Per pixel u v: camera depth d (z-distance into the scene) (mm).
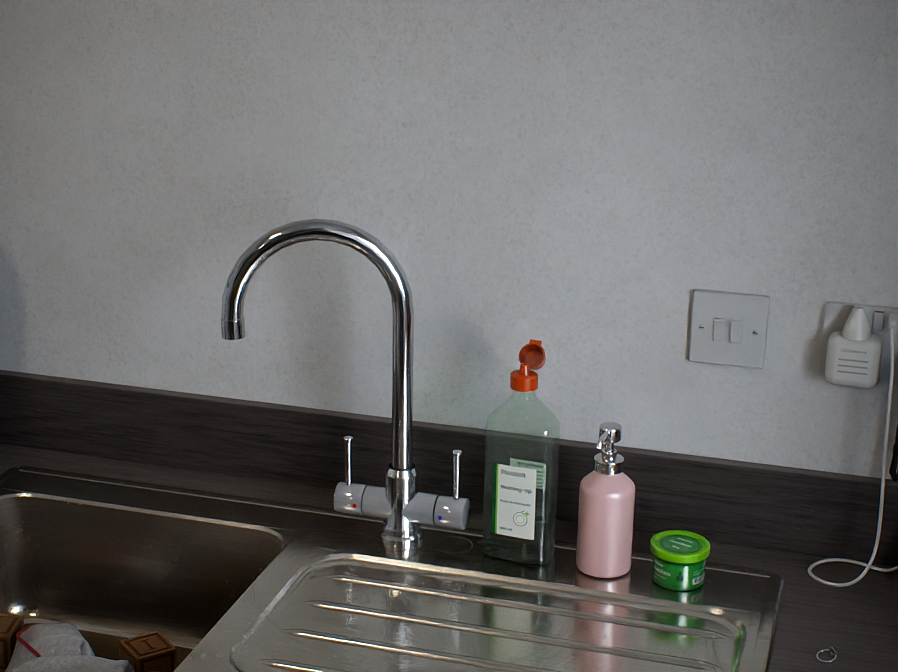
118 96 1887
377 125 1803
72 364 2024
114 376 2011
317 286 1888
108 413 2009
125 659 1800
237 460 1974
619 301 1783
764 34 1647
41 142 1937
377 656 1570
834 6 1618
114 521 1891
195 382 1979
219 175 1880
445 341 1861
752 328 1739
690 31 1668
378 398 1911
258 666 1548
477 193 1793
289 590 1698
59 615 1944
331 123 1818
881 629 1627
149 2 1838
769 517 1791
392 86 1783
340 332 1898
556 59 1719
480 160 1780
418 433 1888
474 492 1891
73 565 1925
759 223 1710
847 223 1682
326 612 1656
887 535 1757
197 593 1884
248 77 1831
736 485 1791
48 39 1890
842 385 1738
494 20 1725
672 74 1687
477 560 1760
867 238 1681
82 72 1891
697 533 1823
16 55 1910
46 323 2016
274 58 1814
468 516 1792
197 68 1846
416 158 1801
